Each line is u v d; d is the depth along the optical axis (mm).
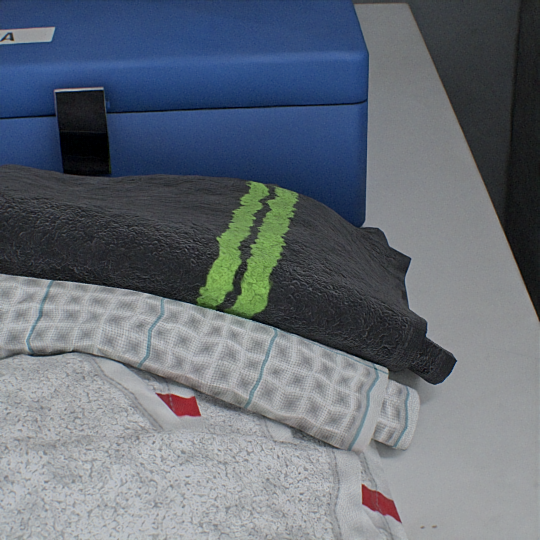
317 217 487
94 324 393
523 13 834
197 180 503
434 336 498
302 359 408
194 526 330
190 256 410
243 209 472
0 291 398
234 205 476
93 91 516
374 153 638
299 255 431
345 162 548
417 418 429
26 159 539
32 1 587
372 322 414
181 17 561
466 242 560
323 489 359
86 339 392
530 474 425
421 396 464
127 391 379
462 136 655
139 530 328
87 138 527
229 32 543
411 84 715
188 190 494
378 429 423
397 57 750
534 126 822
